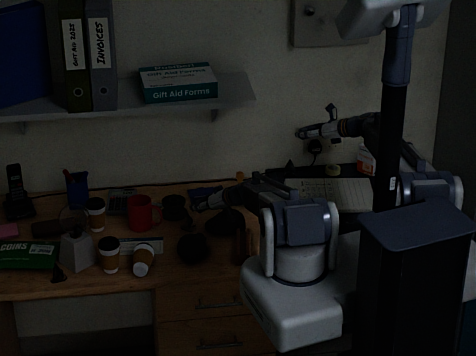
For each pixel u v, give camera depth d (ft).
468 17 9.668
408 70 6.187
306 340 6.708
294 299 6.800
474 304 10.425
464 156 10.062
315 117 10.643
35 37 9.310
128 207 9.755
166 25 9.849
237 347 9.747
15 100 9.444
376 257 6.260
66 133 10.310
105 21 8.873
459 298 6.539
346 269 7.129
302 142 10.782
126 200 10.311
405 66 6.152
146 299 11.585
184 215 10.109
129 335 11.794
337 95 10.543
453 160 10.408
